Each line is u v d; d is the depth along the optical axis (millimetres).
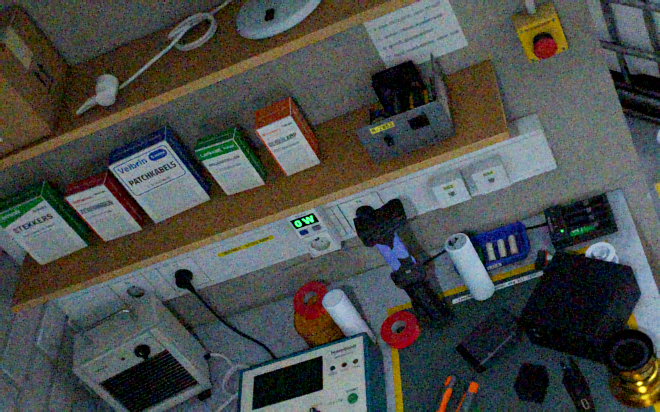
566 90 1777
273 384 1850
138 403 2040
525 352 1771
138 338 1911
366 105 1791
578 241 1883
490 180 1824
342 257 2075
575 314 1673
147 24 1659
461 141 1597
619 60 3104
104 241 1851
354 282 2091
